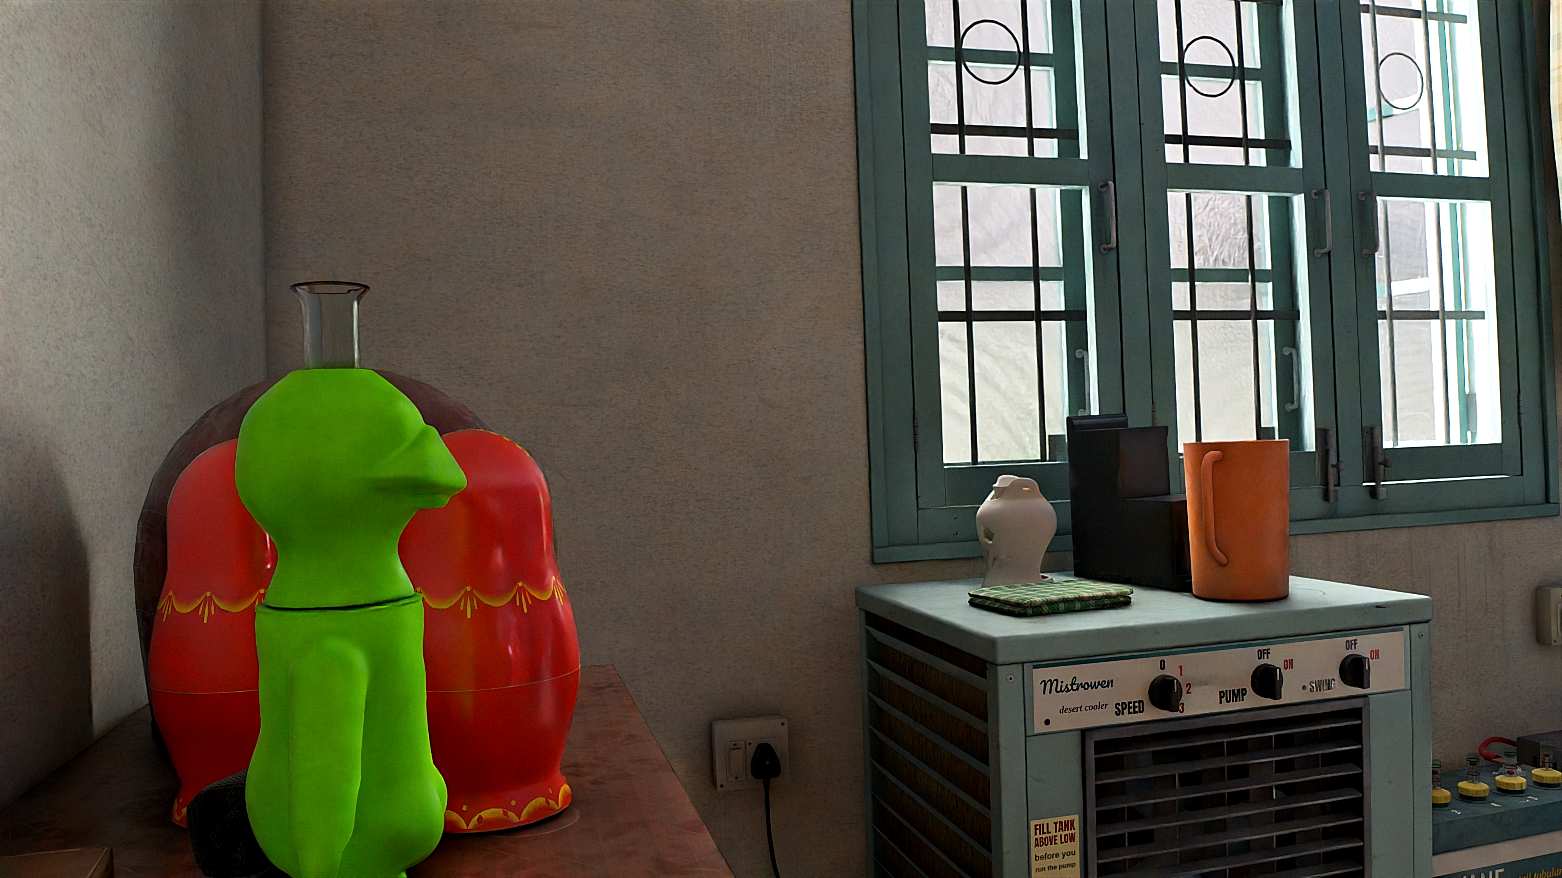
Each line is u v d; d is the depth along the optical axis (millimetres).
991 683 1199
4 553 664
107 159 872
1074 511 1645
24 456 699
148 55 985
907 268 1735
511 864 517
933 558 1726
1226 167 1877
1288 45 1932
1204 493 1310
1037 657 1192
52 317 752
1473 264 2099
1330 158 1926
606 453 1616
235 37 1342
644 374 1631
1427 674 1319
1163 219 1846
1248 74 1994
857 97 1708
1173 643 1231
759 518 1668
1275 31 1926
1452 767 1968
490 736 557
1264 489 1330
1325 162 1924
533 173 1597
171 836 563
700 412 1650
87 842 555
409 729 388
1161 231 1844
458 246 1571
